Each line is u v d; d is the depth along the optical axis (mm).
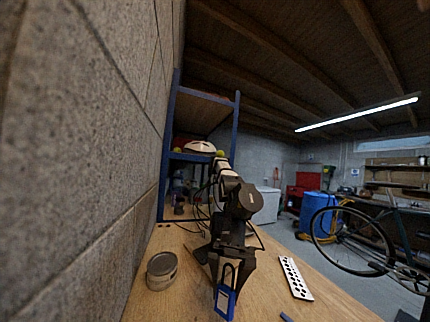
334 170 2722
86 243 111
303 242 1877
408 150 1672
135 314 197
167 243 426
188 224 598
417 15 579
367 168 2119
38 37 52
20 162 53
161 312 207
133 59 164
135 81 185
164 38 314
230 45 1008
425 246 1417
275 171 3338
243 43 976
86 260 107
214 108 831
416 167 1575
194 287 269
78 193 95
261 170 3139
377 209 1957
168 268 266
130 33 142
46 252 68
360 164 2262
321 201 1855
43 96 60
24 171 55
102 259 134
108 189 143
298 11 698
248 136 2944
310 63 1048
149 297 231
